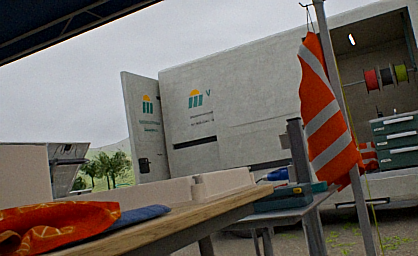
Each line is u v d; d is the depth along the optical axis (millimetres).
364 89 5846
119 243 367
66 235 328
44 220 354
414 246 3063
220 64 4797
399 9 4076
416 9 3974
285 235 4401
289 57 4409
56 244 316
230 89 4699
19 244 287
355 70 5891
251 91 4575
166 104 5220
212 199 608
